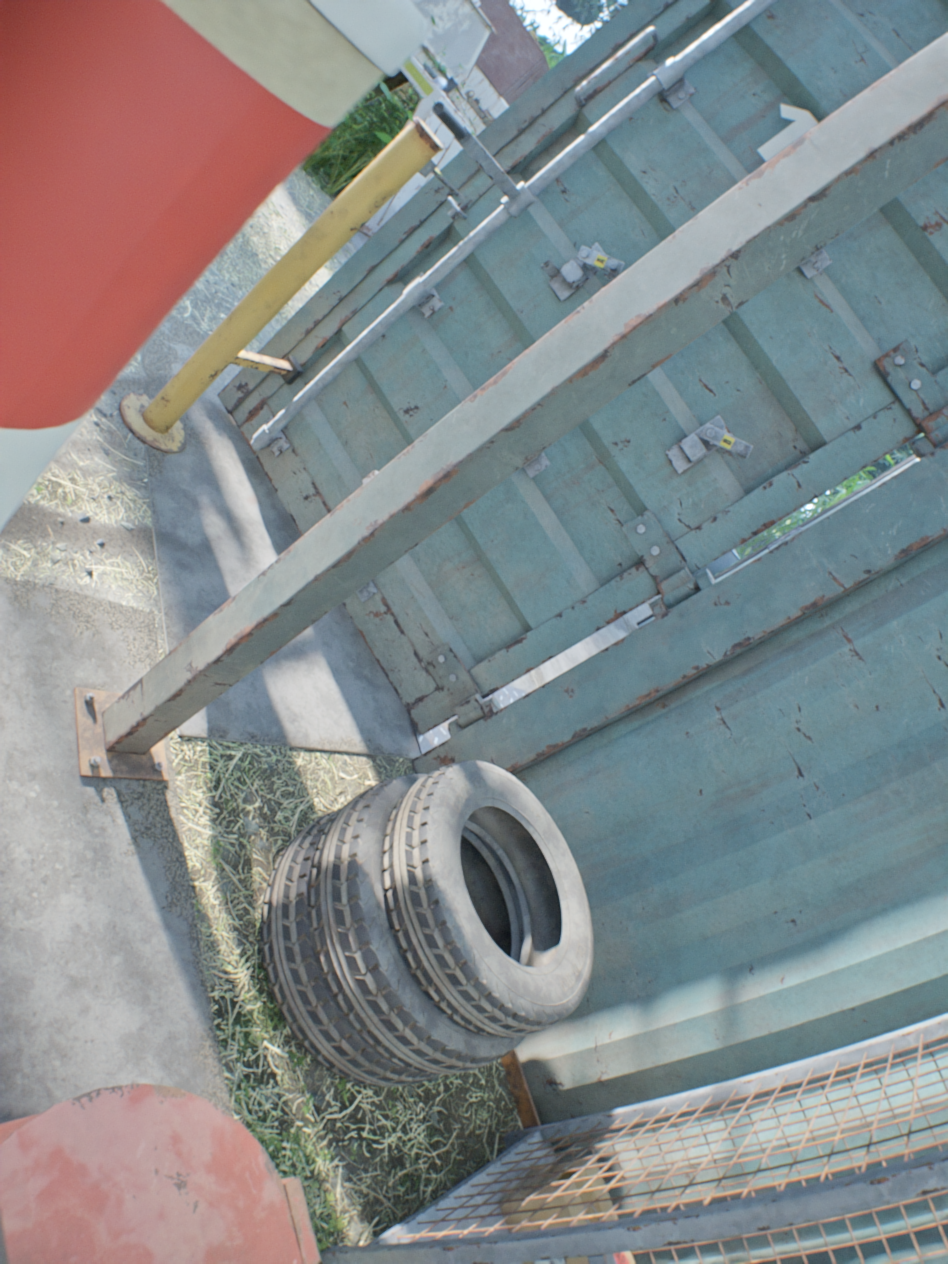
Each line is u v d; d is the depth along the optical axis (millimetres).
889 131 591
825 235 676
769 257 683
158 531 1580
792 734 1365
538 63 6109
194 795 1295
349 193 1402
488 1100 1443
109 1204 479
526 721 1709
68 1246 440
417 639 1915
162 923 1103
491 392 820
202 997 1086
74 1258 437
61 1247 436
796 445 1489
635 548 1620
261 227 3152
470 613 1876
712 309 726
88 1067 893
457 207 1615
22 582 1224
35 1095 821
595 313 755
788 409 1476
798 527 4106
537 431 817
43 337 88
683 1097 1227
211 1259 509
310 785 1551
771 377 1472
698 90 1432
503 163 1601
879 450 1389
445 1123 1322
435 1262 868
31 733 1095
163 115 69
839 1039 1194
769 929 1321
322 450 1941
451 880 1079
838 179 617
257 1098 1063
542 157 1599
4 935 903
